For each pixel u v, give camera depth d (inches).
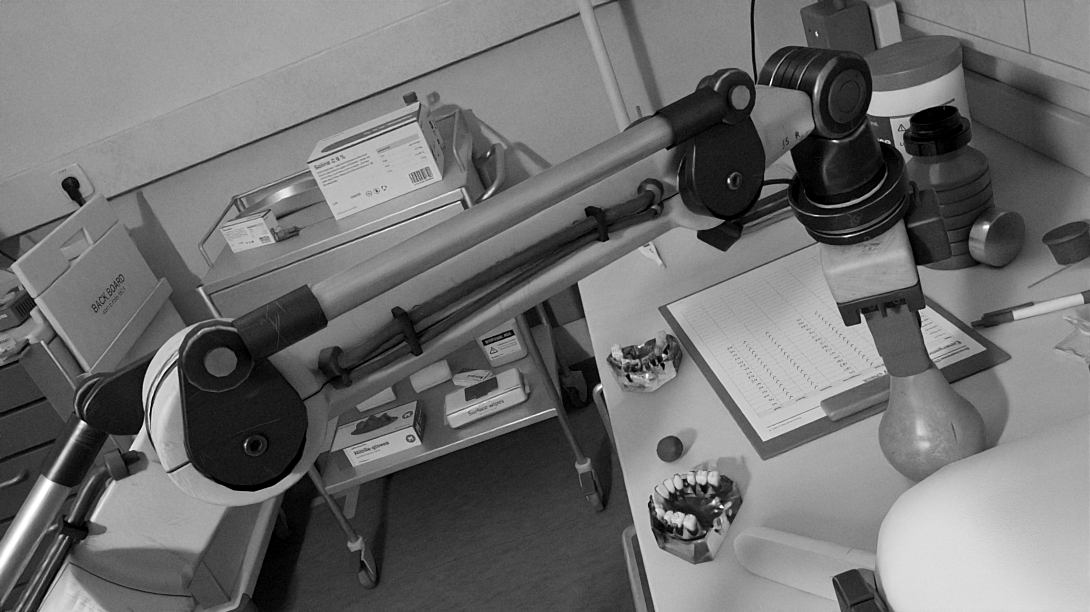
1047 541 4.31
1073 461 4.67
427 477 100.53
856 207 20.18
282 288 73.95
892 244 20.39
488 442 102.25
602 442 94.42
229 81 86.38
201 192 91.00
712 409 32.51
